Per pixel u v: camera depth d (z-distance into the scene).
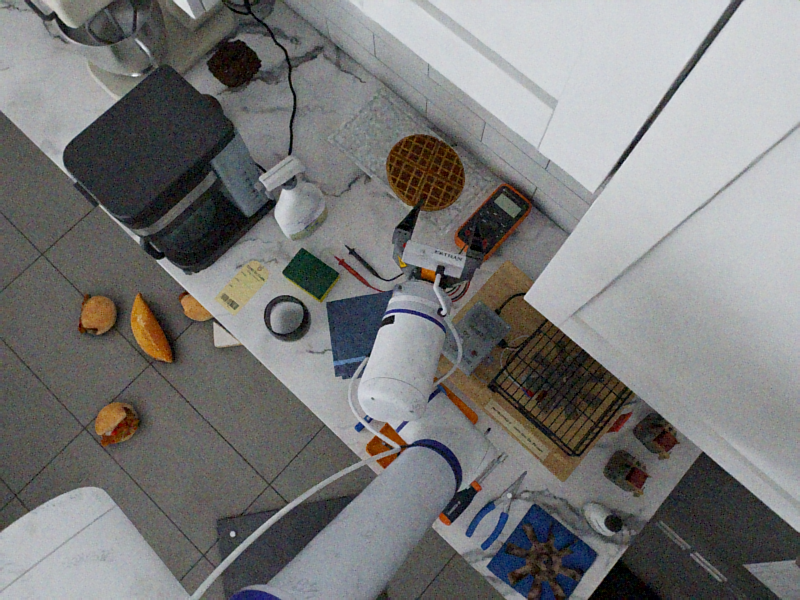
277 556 2.006
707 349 0.555
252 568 1.998
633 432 1.201
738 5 0.298
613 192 0.455
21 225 2.316
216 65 1.338
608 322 0.671
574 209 1.215
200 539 2.033
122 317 2.224
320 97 1.405
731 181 0.372
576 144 0.443
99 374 2.172
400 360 0.857
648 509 1.177
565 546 1.153
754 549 1.634
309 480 2.077
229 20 1.419
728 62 0.299
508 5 0.396
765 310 0.447
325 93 1.407
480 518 1.164
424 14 0.457
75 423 2.131
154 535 2.037
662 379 0.684
